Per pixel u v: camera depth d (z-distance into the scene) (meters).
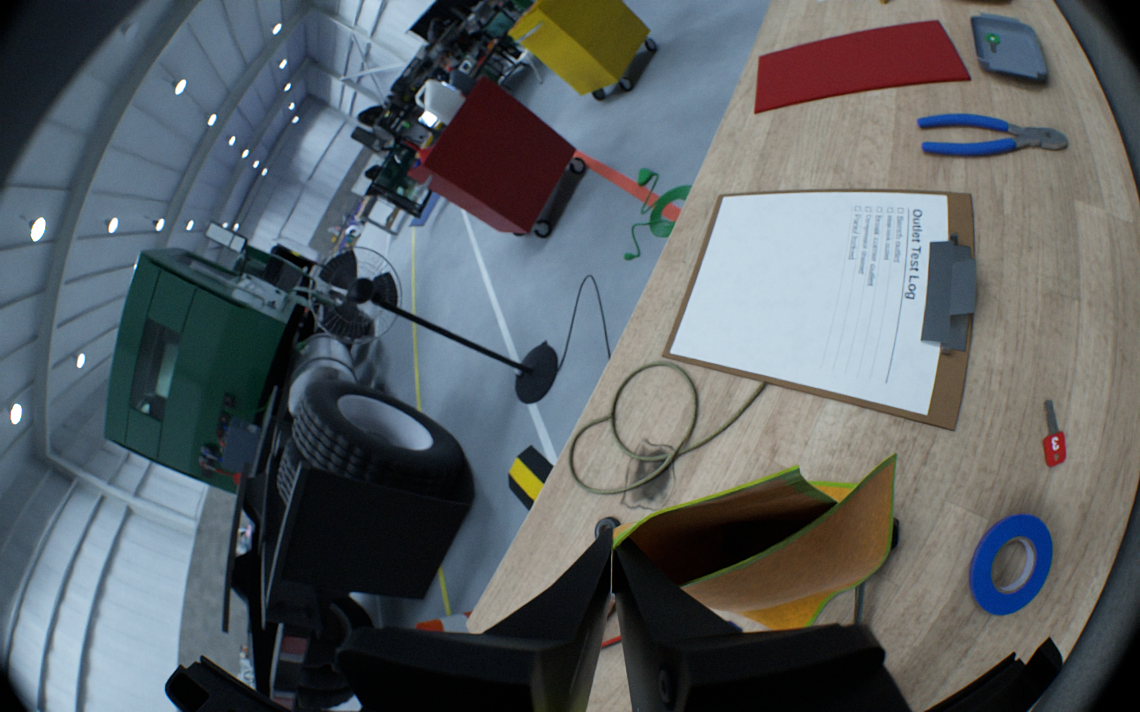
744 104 0.496
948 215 0.238
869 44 0.338
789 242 0.372
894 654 0.159
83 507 5.162
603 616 0.086
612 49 2.374
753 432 0.337
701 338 0.417
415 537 1.523
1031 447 0.138
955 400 0.203
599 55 2.339
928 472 0.205
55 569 2.698
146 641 3.957
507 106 2.135
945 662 0.122
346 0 12.391
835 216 0.337
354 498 1.335
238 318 2.993
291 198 28.647
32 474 3.666
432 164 2.017
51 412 5.485
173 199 12.031
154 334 3.150
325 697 1.754
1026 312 0.165
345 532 1.340
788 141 0.415
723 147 0.499
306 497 1.226
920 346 0.239
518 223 2.397
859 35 0.354
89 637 2.375
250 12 8.810
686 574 0.210
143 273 2.294
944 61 0.242
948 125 0.244
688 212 0.506
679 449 0.389
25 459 3.559
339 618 2.355
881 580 0.199
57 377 5.827
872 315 0.282
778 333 0.350
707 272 0.443
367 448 1.682
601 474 0.450
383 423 2.380
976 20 0.181
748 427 0.343
